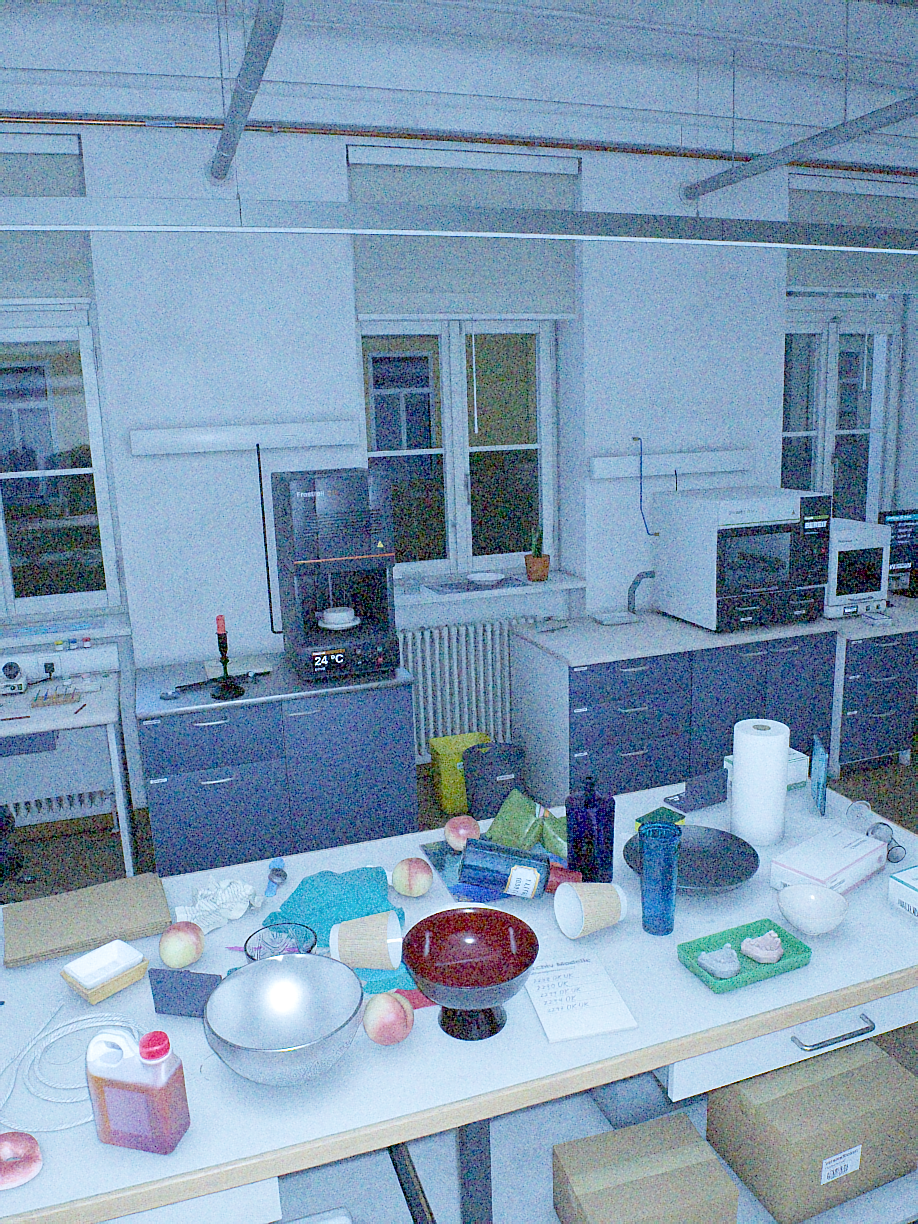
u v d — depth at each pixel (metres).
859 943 1.655
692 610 4.271
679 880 1.895
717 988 1.524
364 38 3.636
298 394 3.937
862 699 4.376
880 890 1.831
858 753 4.435
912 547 4.960
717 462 4.620
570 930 1.734
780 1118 1.803
